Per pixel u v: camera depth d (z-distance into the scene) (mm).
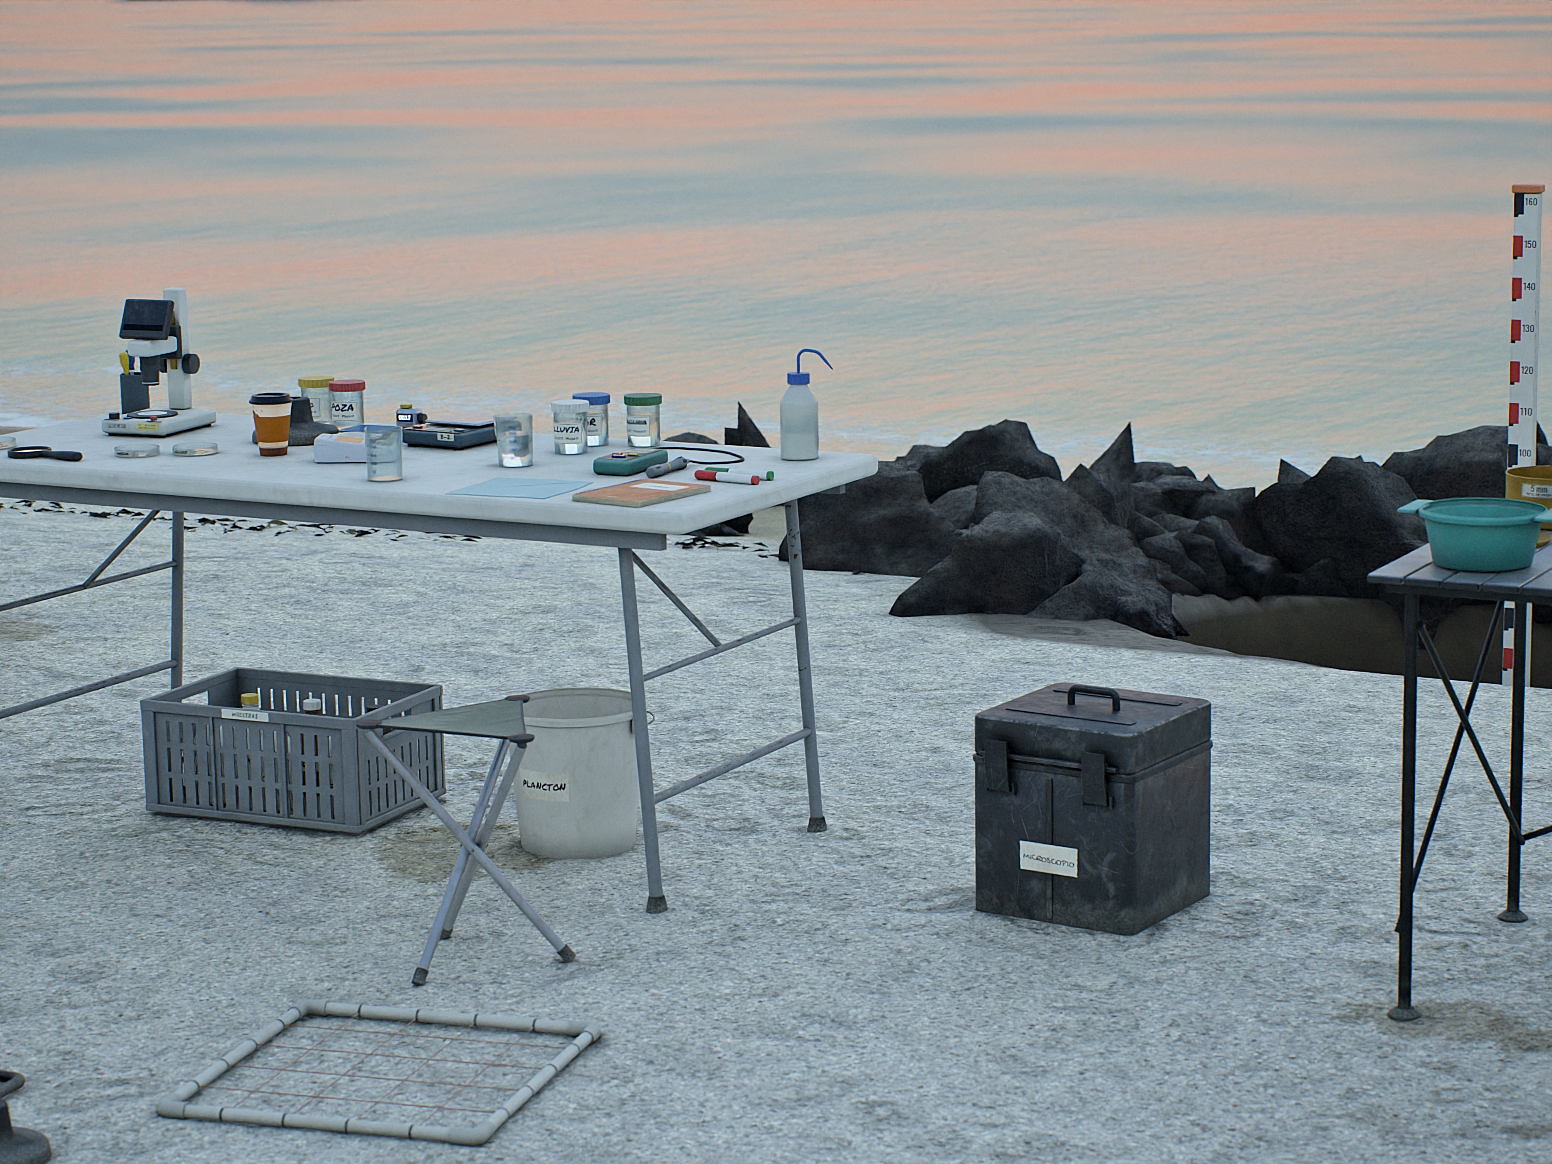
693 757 7038
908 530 9499
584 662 8015
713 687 7715
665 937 5739
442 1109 4893
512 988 5467
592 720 6170
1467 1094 4884
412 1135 4754
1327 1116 4802
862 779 6824
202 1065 5100
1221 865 6135
